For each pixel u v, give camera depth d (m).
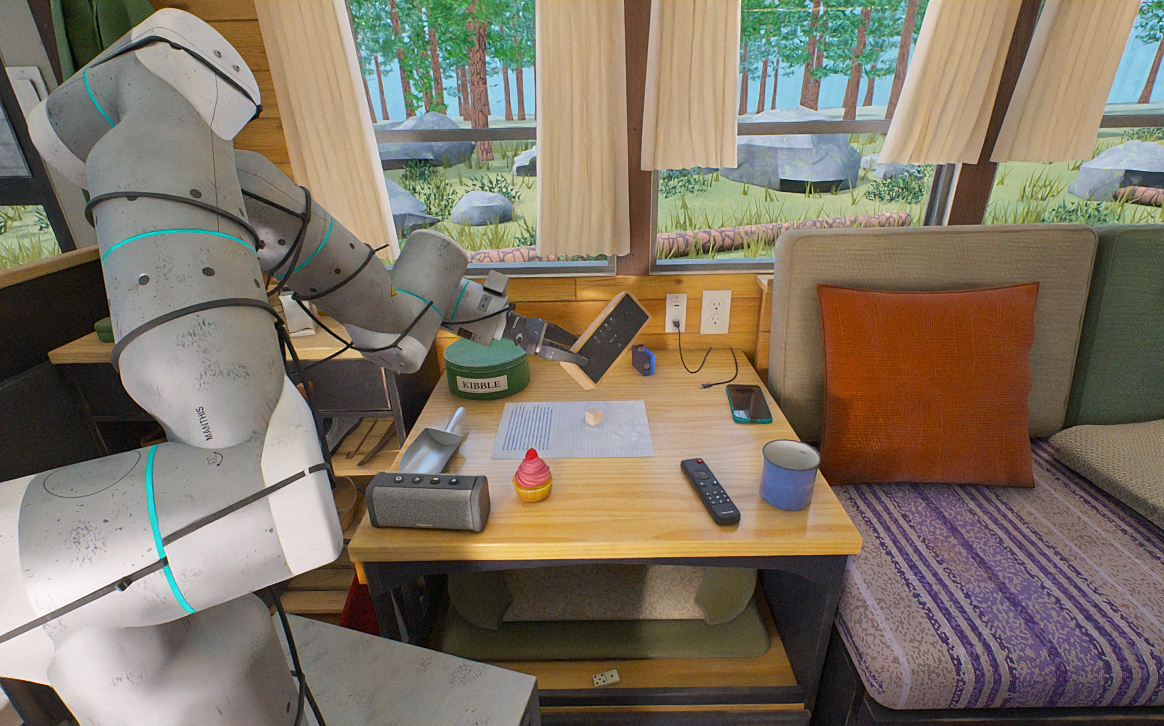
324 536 0.386
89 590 0.323
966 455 1.063
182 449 0.372
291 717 0.465
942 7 1.073
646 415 1.126
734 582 1.081
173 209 0.417
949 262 1.141
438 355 1.442
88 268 1.252
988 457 1.065
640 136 1.223
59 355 1.092
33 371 1.102
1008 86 1.183
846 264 1.143
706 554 0.807
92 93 0.474
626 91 1.187
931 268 1.142
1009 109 1.183
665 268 1.368
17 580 0.309
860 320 1.082
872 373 1.071
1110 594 0.869
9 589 0.308
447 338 1.424
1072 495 1.086
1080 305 1.168
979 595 0.874
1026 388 1.056
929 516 1.041
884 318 1.081
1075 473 1.148
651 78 1.139
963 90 1.156
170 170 0.426
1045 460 1.191
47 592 0.314
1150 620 0.826
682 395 1.203
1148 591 0.873
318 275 0.672
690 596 1.088
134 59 0.461
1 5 1.123
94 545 0.325
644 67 1.168
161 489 0.348
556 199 1.257
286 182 0.629
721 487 0.885
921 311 1.069
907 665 0.784
